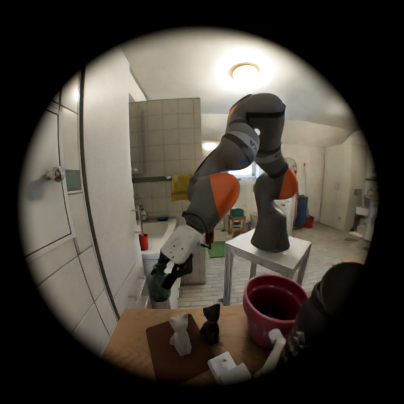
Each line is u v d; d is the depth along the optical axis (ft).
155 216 4.803
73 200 0.993
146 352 0.832
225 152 1.450
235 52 3.494
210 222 1.299
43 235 0.699
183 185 4.426
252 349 0.833
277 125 1.543
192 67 4.221
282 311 0.995
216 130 9.382
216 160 1.542
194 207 1.324
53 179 0.722
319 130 9.076
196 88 5.567
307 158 10.663
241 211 9.471
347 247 6.798
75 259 0.964
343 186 8.916
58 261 0.798
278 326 0.668
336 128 8.742
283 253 2.327
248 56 3.622
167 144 4.376
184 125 4.284
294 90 5.222
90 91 1.079
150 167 4.488
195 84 5.267
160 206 4.747
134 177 4.522
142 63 3.789
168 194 4.683
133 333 0.977
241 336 0.947
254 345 0.861
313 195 11.315
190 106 4.171
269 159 1.965
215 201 1.310
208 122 8.813
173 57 3.684
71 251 0.933
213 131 9.447
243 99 1.621
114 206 1.651
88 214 1.215
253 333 0.863
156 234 4.364
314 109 6.657
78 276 0.967
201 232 1.379
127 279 1.820
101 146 1.365
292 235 9.360
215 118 8.570
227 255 2.962
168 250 1.263
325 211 10.823
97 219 1.302
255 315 0.760
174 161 4.490
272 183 2.306
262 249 2.504
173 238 1.332
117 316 1.463
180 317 0.817
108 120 1.460
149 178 4.554
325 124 8.504
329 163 10.019
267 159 1.973
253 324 0.827
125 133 1.935
